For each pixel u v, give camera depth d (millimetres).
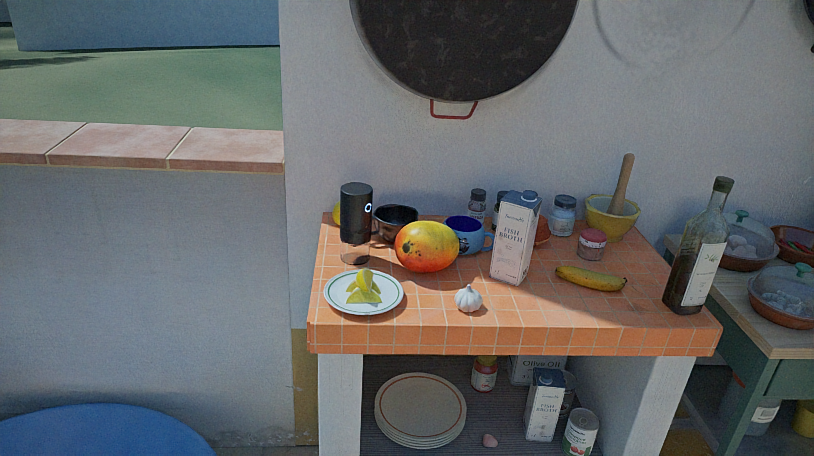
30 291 1546
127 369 1694
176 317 1618
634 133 1447
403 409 1493
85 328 1615
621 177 1403
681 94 1406
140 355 1672
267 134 1569
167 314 1611
